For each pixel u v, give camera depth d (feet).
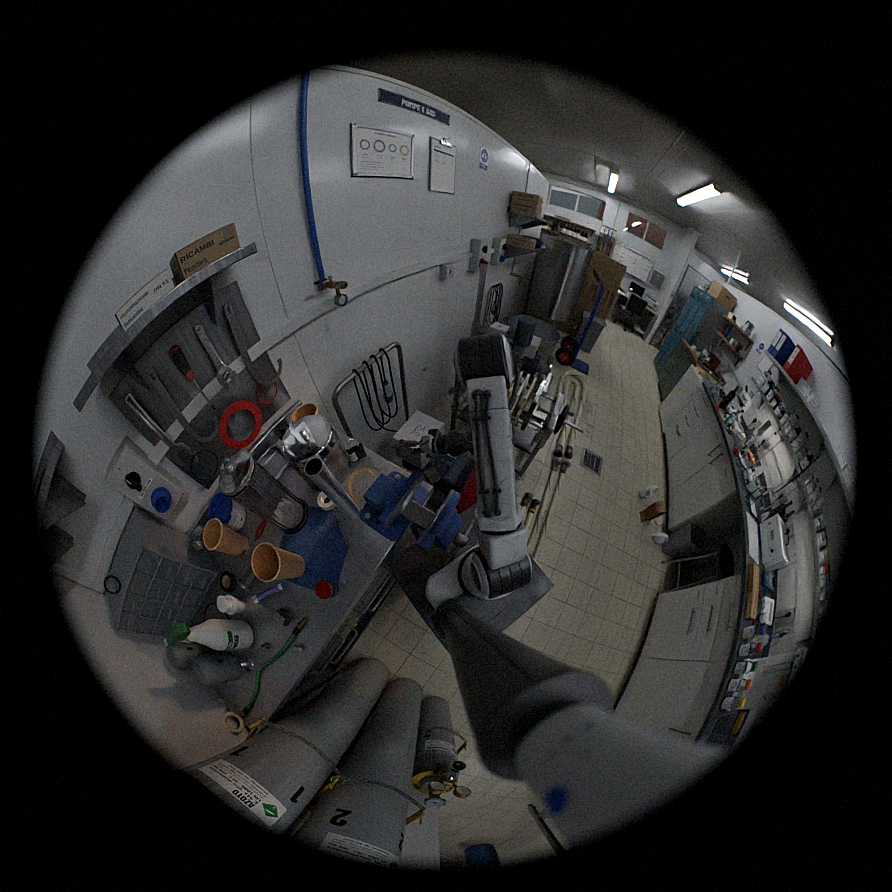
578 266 5.701
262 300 1.425
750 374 2.930
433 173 1.671
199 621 1.137
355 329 2.729
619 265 5.812
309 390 2.589
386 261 2.404
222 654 0.964
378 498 1.808
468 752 2.156
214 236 0.487
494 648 0.325
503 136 2.982
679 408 5.756
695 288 4.975
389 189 1.539
